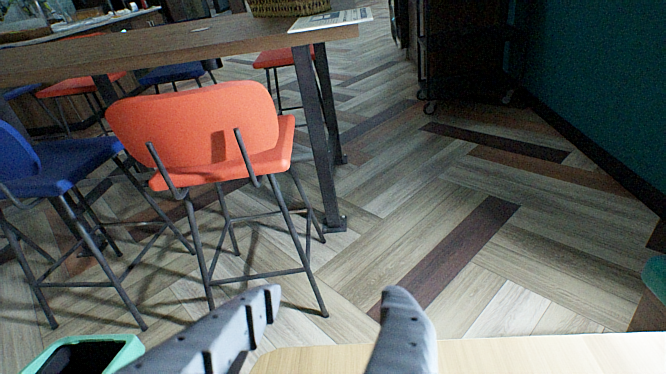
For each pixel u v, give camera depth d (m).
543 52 2.295
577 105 1.990
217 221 1.944
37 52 1.739
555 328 1.161
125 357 0.788
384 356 0.072
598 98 1.808
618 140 1.697
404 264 1.483
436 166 2.087
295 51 1.300
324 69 1.984
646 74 1.493
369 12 1.246
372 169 2.165
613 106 1.706
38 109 3.487
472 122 2.502
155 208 1.542
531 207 1.666
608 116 1.748
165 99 0.829
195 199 2.174
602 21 1.723
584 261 1.366
